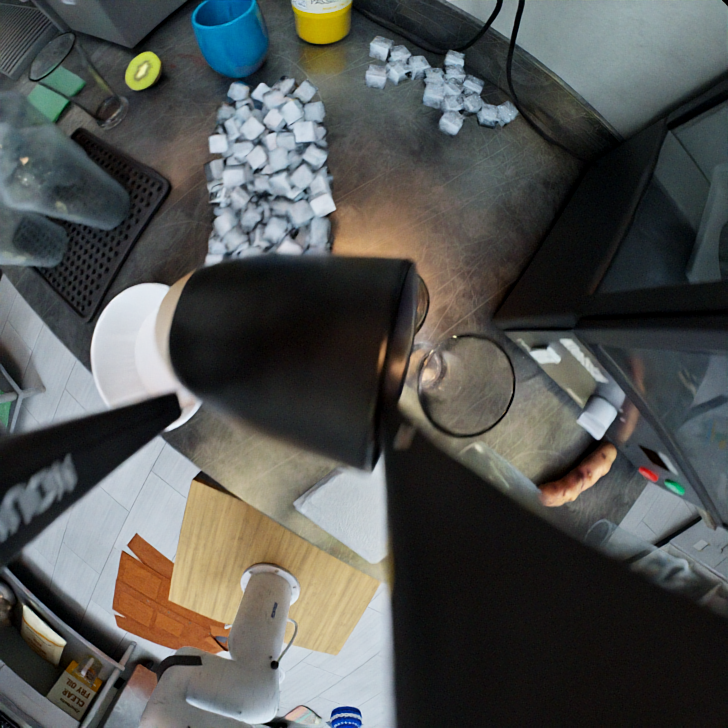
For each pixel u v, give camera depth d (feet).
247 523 1.903
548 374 1.182
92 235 1.099
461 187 1.197
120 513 4.241
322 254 0.371
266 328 0.315
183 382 0.390
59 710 2.140
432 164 1.182
